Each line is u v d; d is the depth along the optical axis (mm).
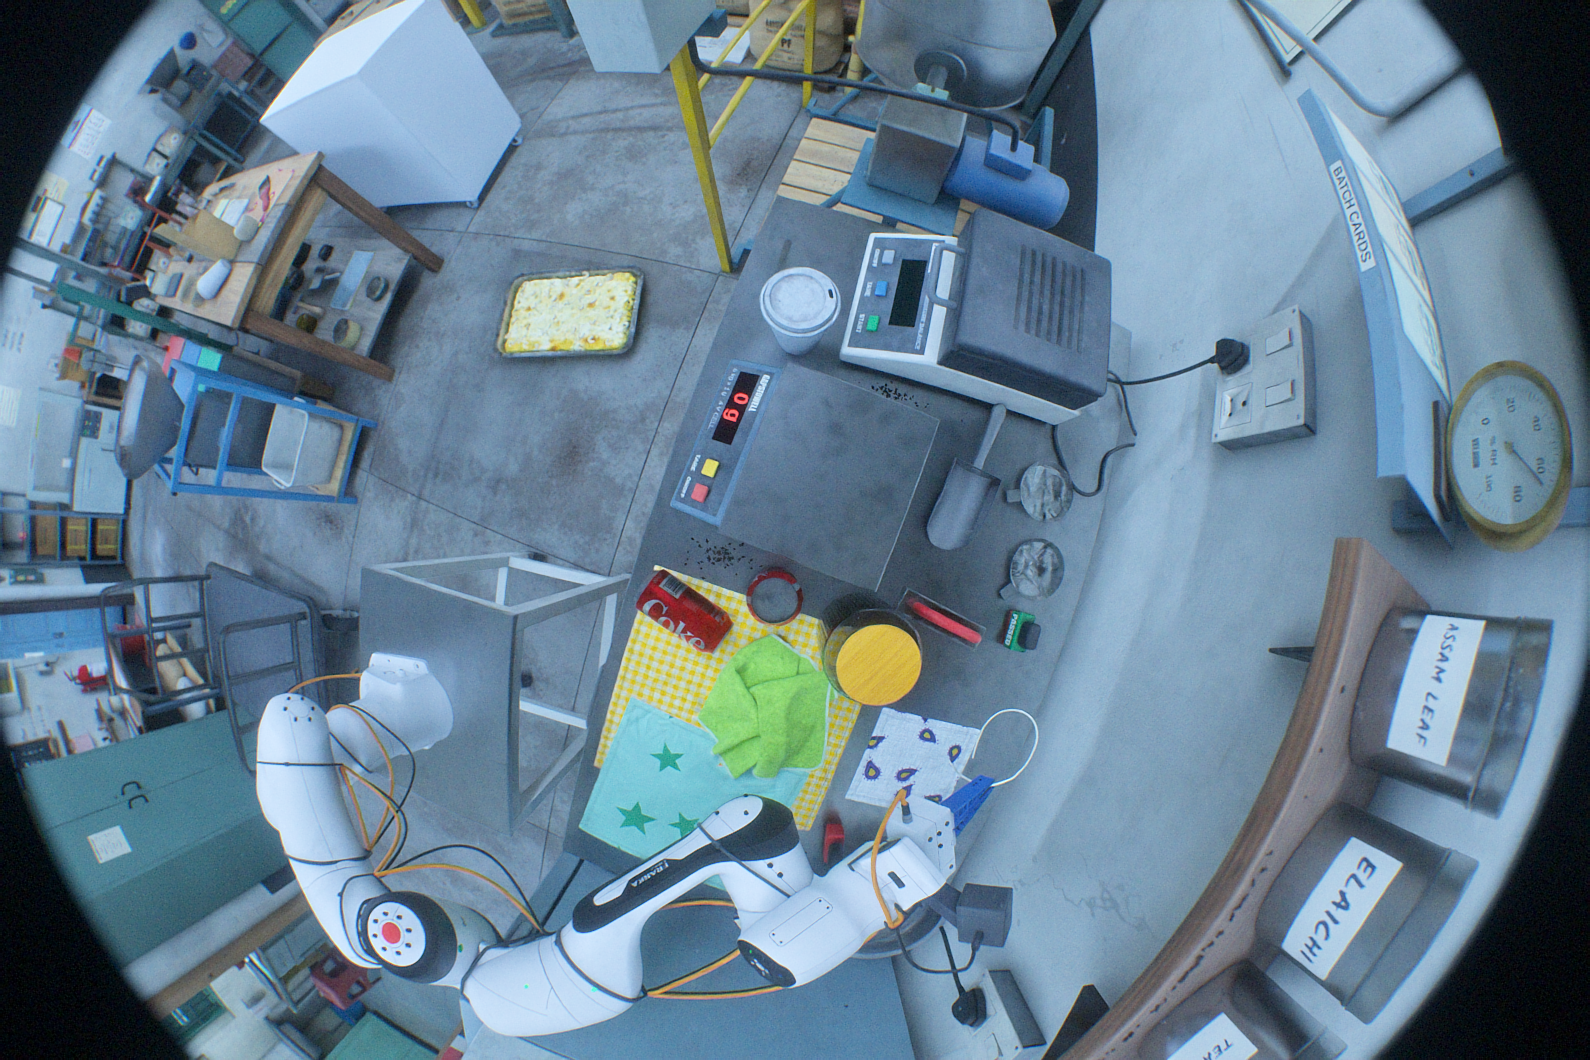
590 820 612
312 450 1195
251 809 907
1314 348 289
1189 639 412
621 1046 312
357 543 1451
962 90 726
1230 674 335
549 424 1464
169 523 1462
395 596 702
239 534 1454
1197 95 448
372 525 1454
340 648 1434
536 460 1460
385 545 1451
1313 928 72
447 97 1002
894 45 675
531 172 1507
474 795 687
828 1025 424
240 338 1498
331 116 762
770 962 300
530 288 1431
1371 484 211
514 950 301
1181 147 526
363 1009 1268
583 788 615
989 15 532
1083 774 495
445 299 1486
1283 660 274
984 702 619
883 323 580
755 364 587
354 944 218
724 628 572
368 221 1050
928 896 343
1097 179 883
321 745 369
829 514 546
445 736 687
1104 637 572
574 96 1525
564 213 1496
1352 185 119
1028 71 664
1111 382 611
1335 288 249
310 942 1046
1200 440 476
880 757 616
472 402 1469
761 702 585
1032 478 630
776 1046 371
